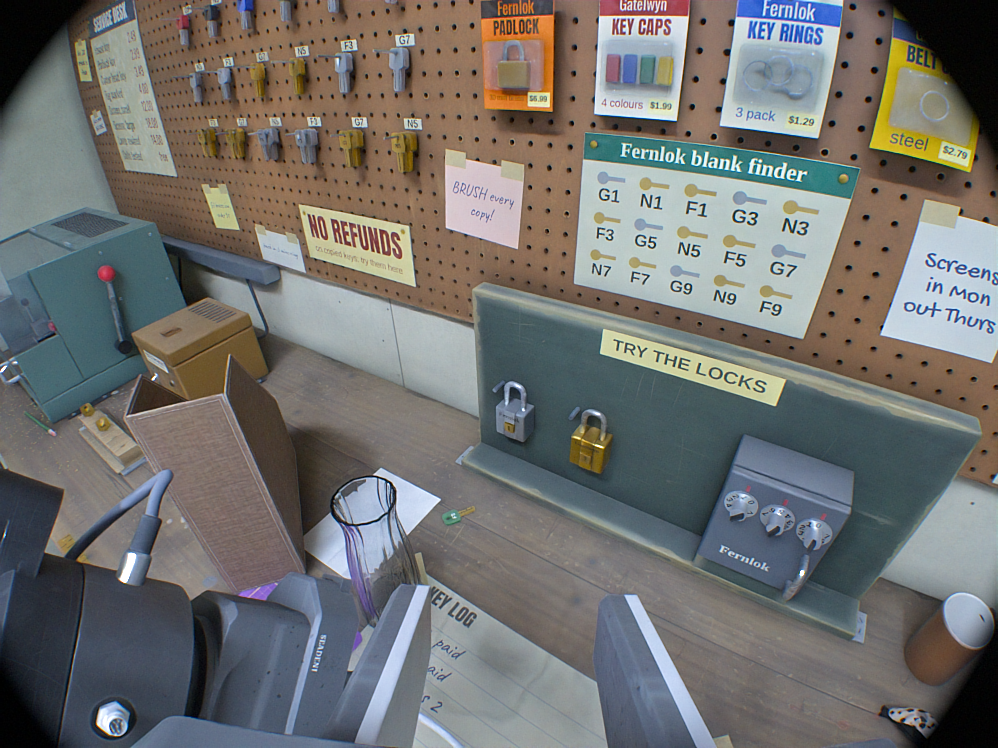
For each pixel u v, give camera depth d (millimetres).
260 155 835
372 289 855
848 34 342
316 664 210
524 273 657
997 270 357
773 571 525
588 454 647
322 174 773
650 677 82
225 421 474
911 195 375
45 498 152
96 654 140
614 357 581
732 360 500
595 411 618
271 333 1199
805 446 500
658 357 547
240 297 1195
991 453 431
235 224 996
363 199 752
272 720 193
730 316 528
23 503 144
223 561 574
